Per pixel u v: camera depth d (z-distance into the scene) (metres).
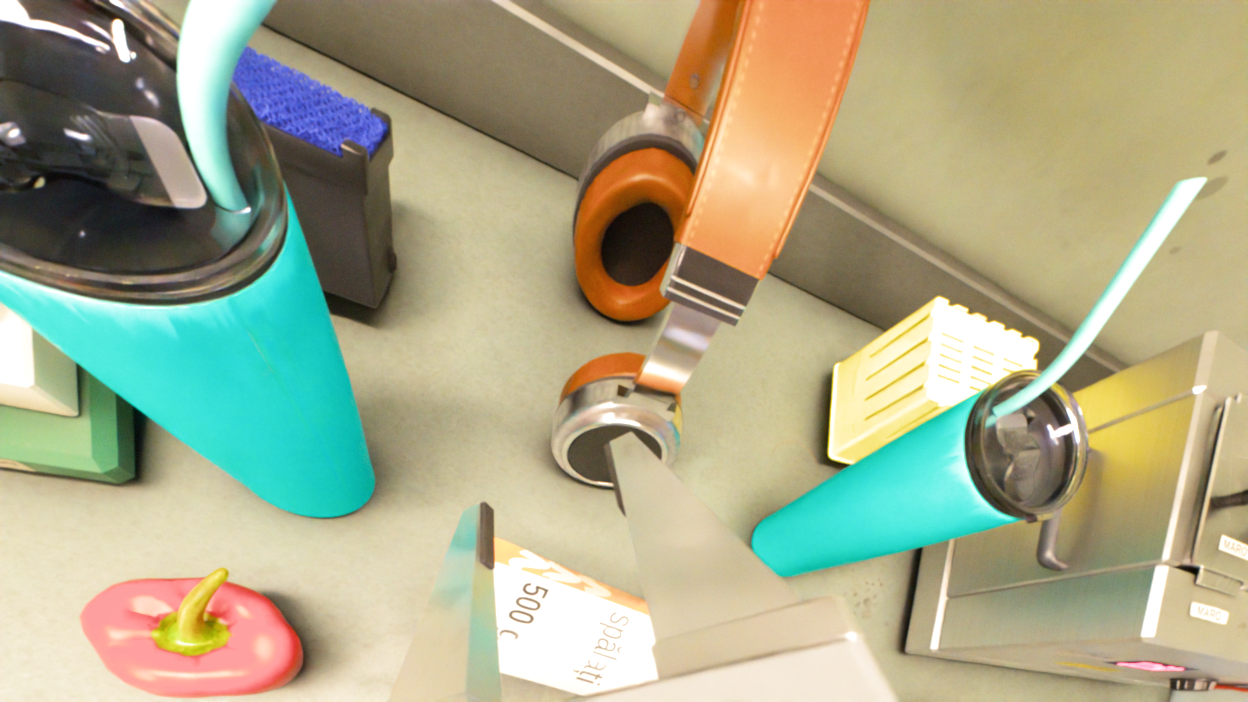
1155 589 0.274
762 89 0.130
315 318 0.135
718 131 0.134
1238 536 0.288
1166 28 0.216
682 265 0.159
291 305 0.123
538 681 0.287
